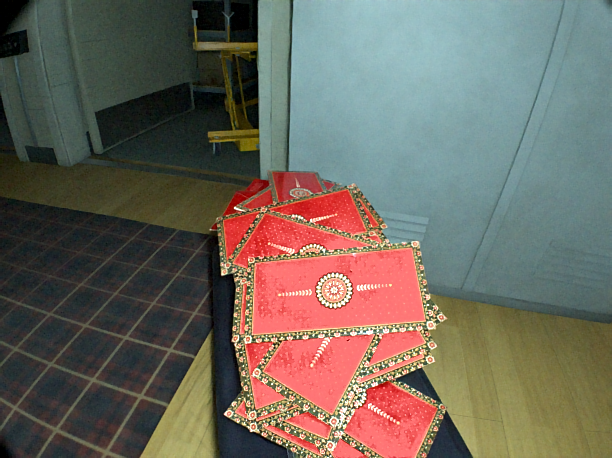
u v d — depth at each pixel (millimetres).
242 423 271
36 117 1393
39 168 1477
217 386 342
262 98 1161
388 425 273
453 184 717
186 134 1976
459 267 832
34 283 848
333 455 251
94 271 914
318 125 704
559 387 713
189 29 2410
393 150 702
